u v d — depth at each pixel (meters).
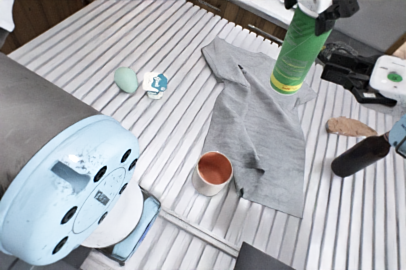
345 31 2.817
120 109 0.649
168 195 0.555
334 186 0.660
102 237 0.264
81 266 0.459
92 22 0.804
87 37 0.764
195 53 0.827
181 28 0.903
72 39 0.746
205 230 0.512
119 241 0.286
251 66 0.848
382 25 2.617
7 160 0.093
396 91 0.360
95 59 0.728
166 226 0.519
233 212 0.577
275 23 1.019
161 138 0.629
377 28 2.656
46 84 0.125
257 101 0.765
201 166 0.604
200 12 0.962
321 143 0.732
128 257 0.313
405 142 0.322
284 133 0.715
